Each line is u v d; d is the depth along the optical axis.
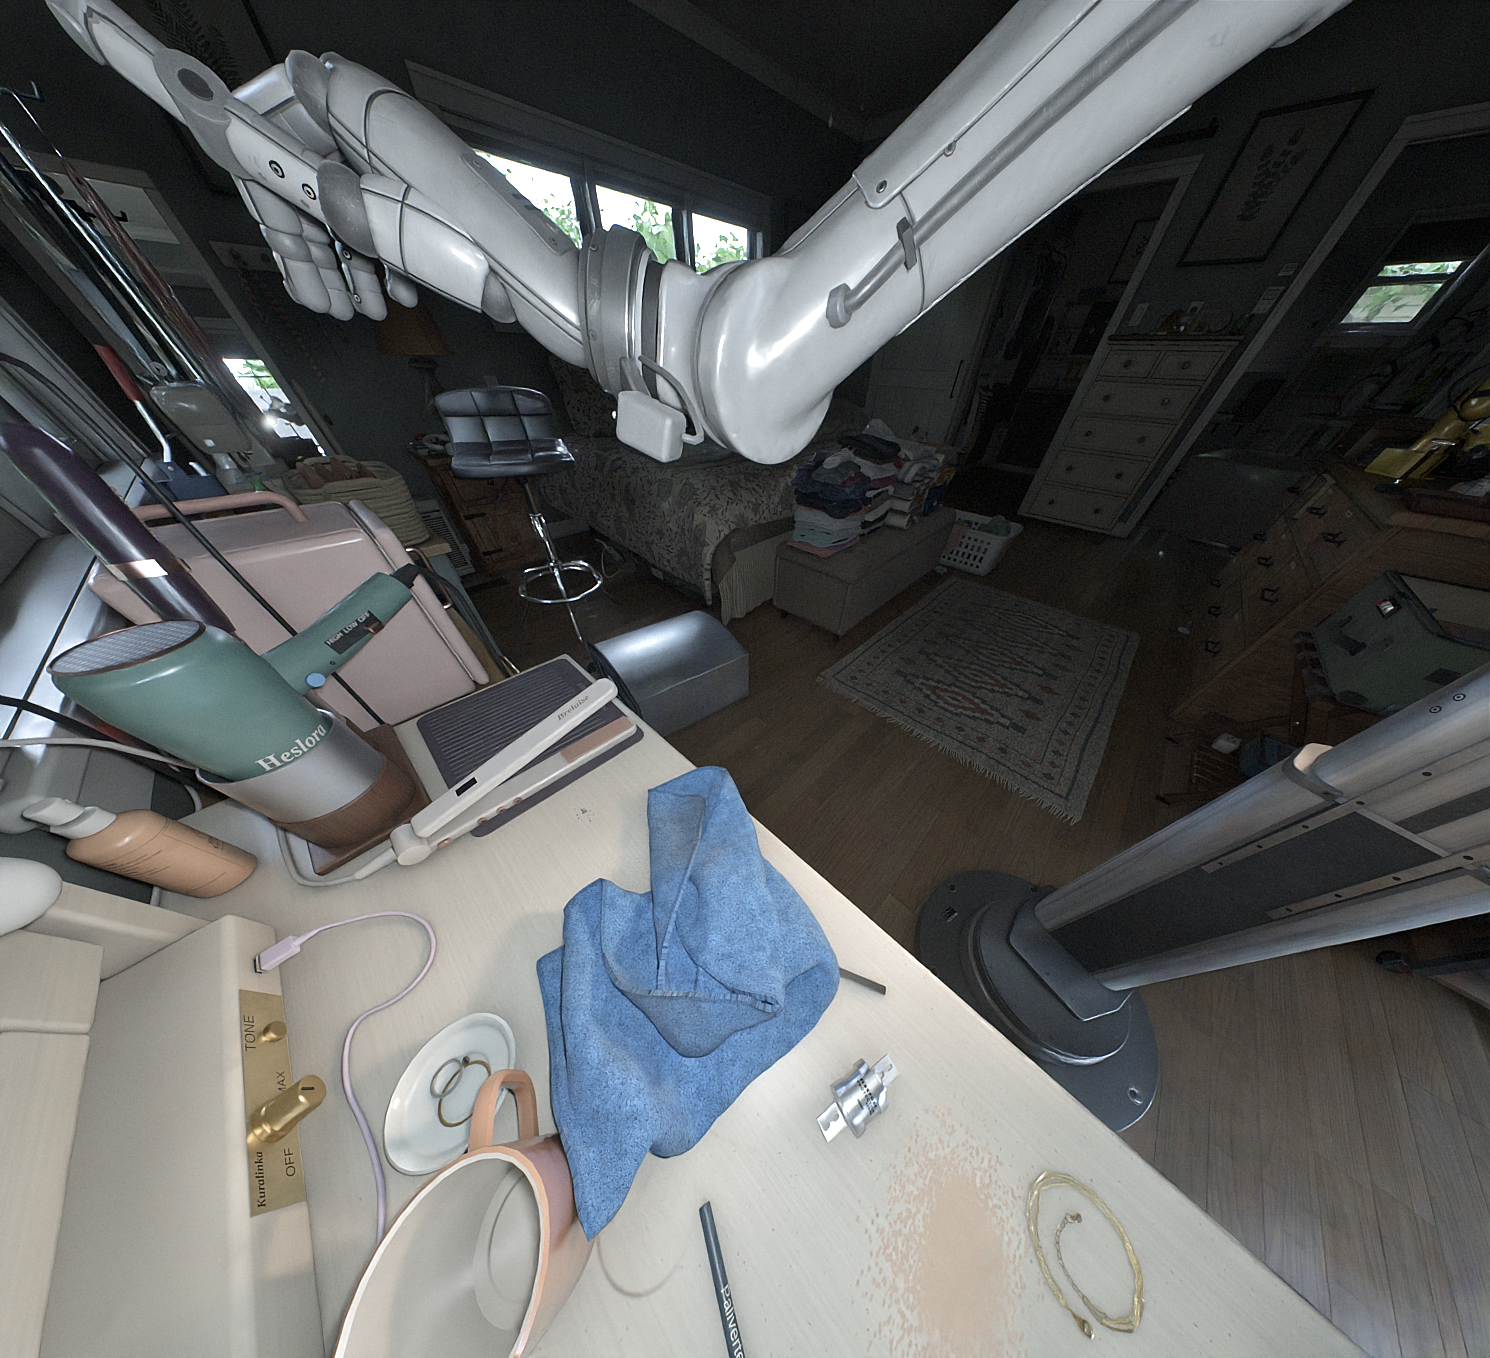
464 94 1.796
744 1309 0.205
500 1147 0.184
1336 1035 0.884
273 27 1.443
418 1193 0.173
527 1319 0.151
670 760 0.480
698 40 2.266
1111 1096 0.769
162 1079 0.233
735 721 1.594
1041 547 3.180
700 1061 0.270
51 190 1.037
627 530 2.162
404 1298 0.172
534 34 1.859
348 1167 0.238
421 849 0.367
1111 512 3.084
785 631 2.122
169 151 1.421
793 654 1.960
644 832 0.408
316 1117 0.253
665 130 2.362
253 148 0.127
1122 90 0.124
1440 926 0.982
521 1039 0.284
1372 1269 0.654
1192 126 2.297
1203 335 2.385
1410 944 0.955
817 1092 0.267
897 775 1.406
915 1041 0.288
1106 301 4.186
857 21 2.223
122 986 0.266
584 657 1.900
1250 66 2.108
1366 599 1.060
